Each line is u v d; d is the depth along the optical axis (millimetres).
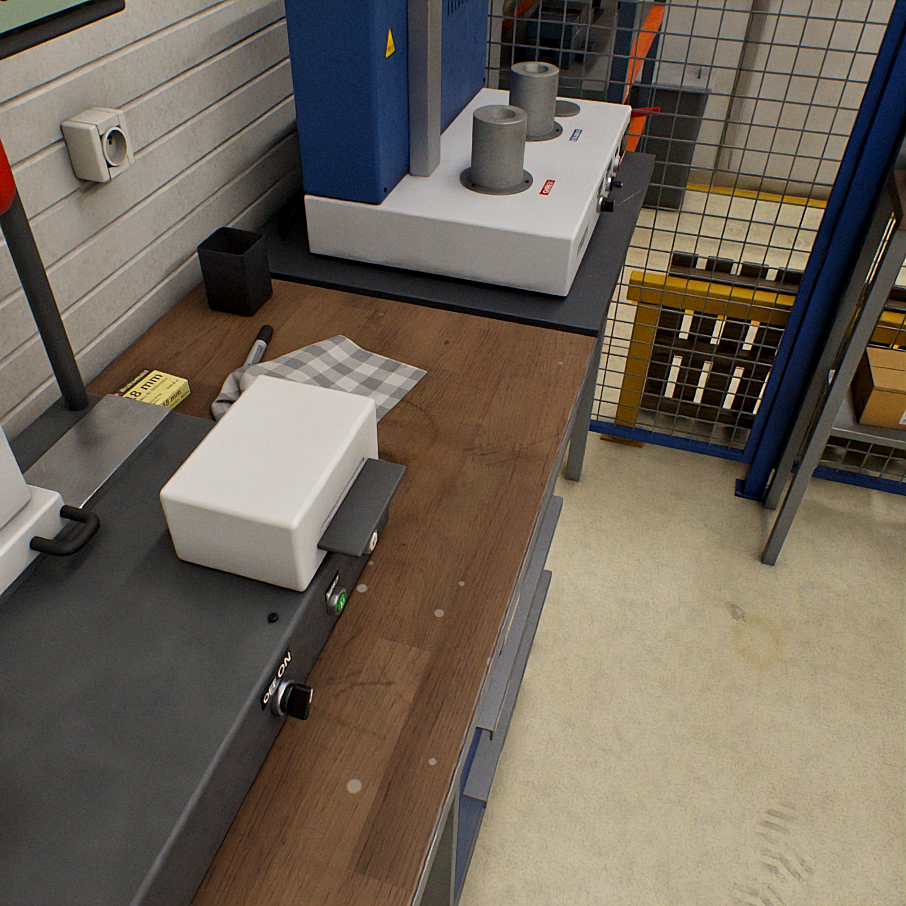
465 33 1486
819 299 1829
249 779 659
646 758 1654
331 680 760
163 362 1133
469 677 766
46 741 602
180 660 656
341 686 756
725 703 1752
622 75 2110
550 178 1354
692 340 2244
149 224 1171
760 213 3556
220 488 682
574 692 1764
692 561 2051
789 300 1994
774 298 2000
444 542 892
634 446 2378
